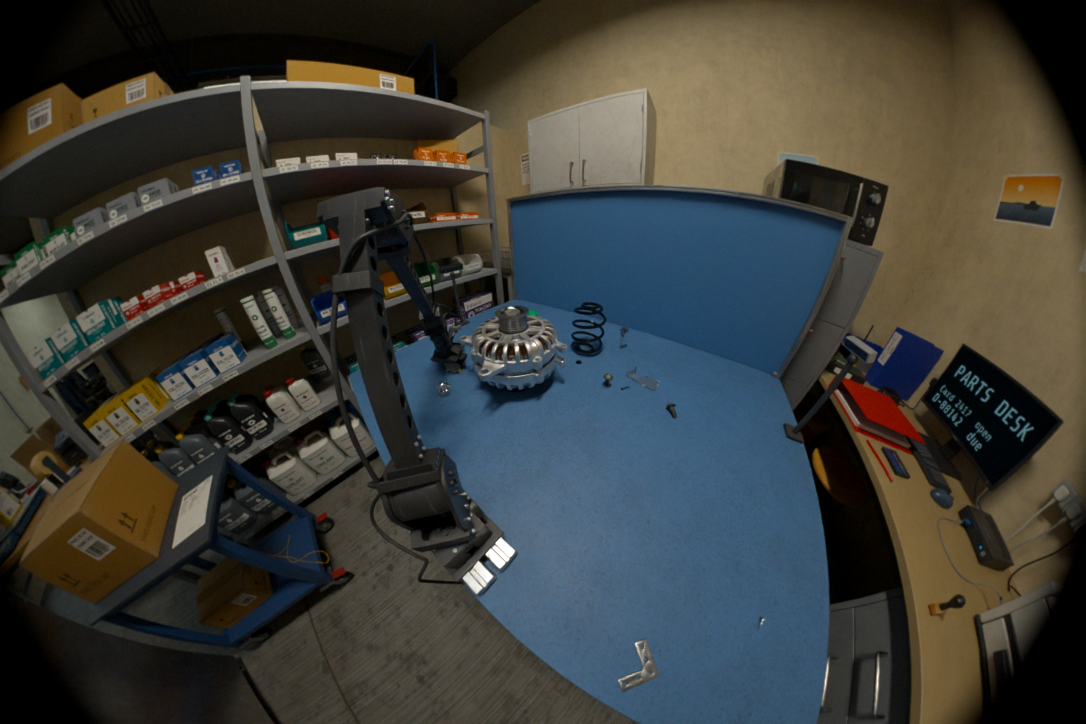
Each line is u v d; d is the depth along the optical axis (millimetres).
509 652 380
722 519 275
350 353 1190
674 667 102
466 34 906
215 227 383
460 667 318
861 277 300
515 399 625
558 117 972
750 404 512
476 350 561
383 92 484
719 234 579
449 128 932
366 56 796
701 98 635
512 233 1208
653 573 230
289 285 546
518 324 577
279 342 601
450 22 738
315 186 601
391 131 802
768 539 210
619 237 841
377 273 199
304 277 838
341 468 893
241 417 476
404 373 748
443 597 537
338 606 398
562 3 576
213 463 272
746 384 592
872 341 489
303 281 819
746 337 652
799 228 380
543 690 262
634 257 840
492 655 367
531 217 1076
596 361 776
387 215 196
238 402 476
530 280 1299
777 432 403
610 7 492
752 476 328
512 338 570
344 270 164
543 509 354
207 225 345
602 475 407
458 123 892
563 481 403
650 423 514
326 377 971
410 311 1474
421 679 256
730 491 317
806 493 244
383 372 189
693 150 838
